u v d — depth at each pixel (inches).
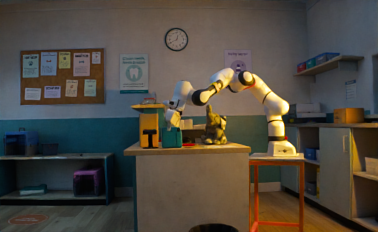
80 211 131.76
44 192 146.43
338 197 105.75
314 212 122.16
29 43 157.84
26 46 157.74
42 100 157.57
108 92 160.06
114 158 159.95
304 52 166.26
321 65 132.61
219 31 163.64
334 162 108.76
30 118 157.55
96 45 159.88
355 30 121.68
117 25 160.59
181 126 94.03
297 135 142.42
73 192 151.34
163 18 161.99
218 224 71.09
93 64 159.24
